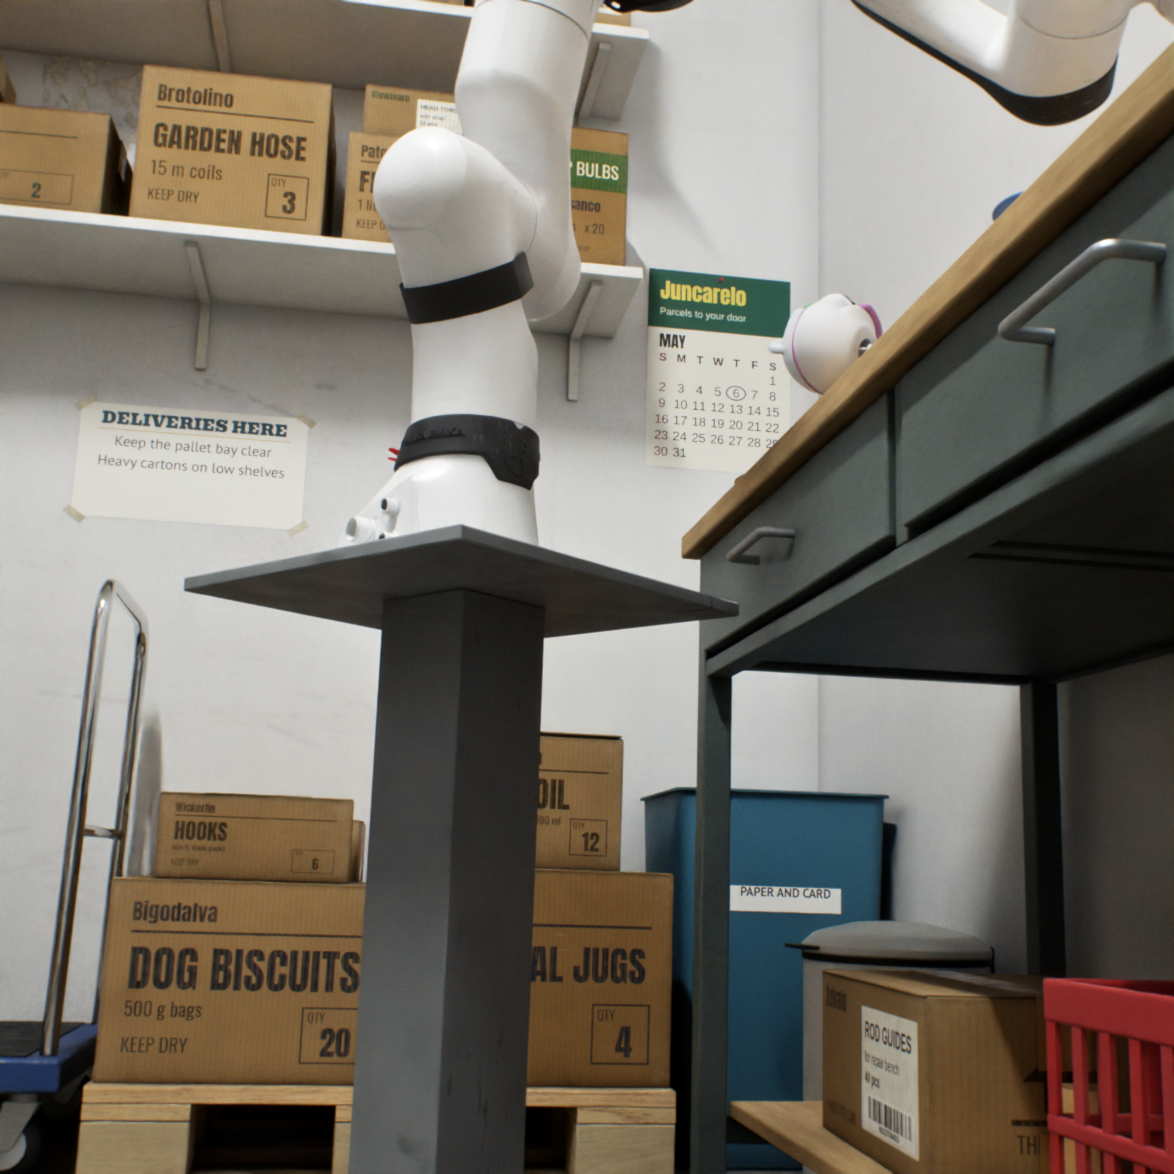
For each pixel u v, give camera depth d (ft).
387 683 3.897
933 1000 3.875
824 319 4.180
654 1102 6.463
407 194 3.831
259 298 8.869
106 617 6.818
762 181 9.738
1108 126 2.530
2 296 8.742
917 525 3.513
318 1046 6.338
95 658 6.758
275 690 8.563
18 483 8.546
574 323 9.085
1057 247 2.808
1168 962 5.031
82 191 8.006
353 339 9.055
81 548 8.535
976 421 3.139
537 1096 6.385
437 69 9.099
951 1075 3.841
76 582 8.493
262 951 6.375
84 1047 6.883
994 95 4.060
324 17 8.583
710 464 9.284
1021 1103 3.849
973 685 6.789
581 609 4.012
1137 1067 2.744
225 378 8.873
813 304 4.237
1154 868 5.156
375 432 8.964
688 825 7.361
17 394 8.645
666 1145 6.436
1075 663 5.384
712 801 5.478
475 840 3.698
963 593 4.176
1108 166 2.567
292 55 8.996
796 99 9.901
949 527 3.299
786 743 9.018
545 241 4.181
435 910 3.625
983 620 4.584
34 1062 6.304
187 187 8.093
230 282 8.640
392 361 9.069
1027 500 2.915
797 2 10.048
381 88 8.576
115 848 7.856
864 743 8.211
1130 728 5.377
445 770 3.688
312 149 8.247
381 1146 3.610
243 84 8.262
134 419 8.728
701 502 9.229
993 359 3.071
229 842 6.514
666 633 9.025
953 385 3.278
